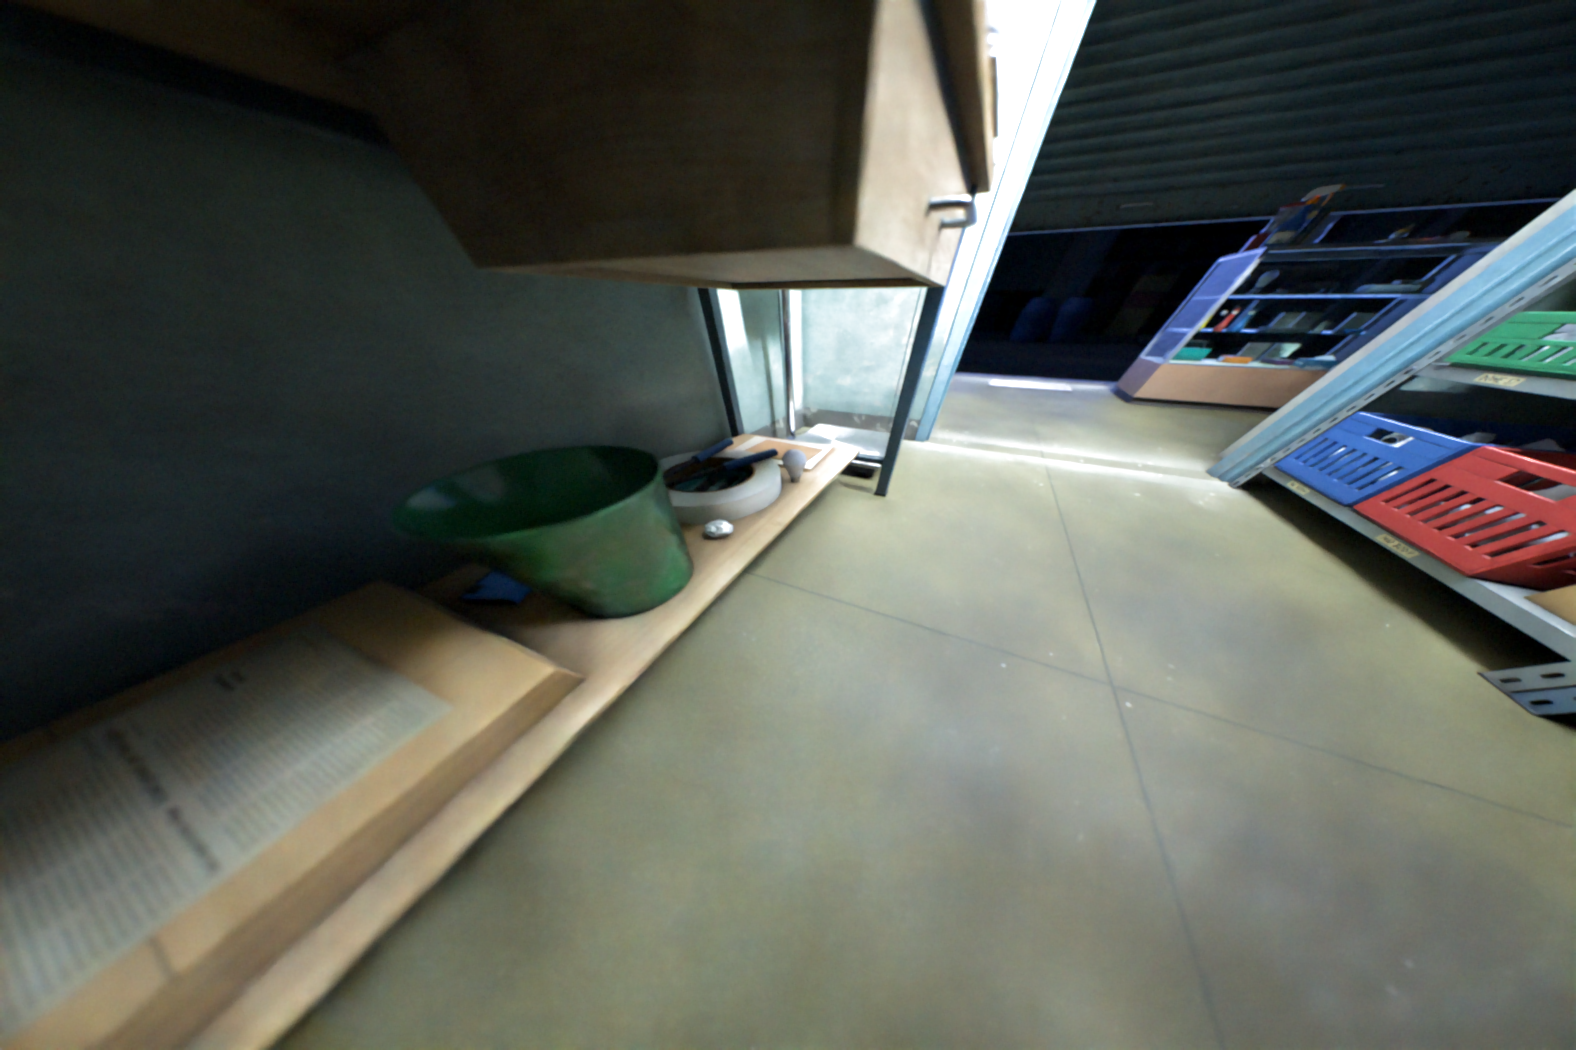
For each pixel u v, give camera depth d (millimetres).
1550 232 618
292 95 269
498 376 494
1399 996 271
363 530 431
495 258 316
